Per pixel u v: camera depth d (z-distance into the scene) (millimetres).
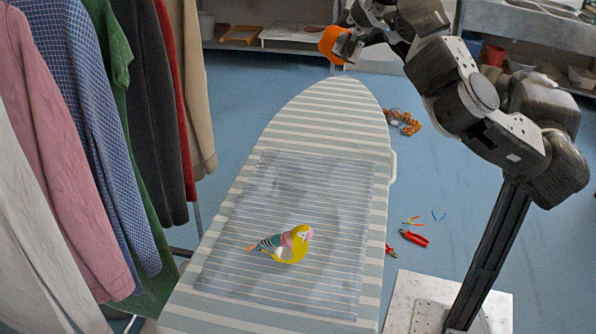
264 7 4349
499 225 824
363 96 1411
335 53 668
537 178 560
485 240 870
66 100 622
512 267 1924
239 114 3215
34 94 479
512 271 1902
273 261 788
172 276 992
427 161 2710
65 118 517
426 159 2730
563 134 560
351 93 1429
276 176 1014
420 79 526
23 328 764
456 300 1031
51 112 501
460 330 1035
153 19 722
